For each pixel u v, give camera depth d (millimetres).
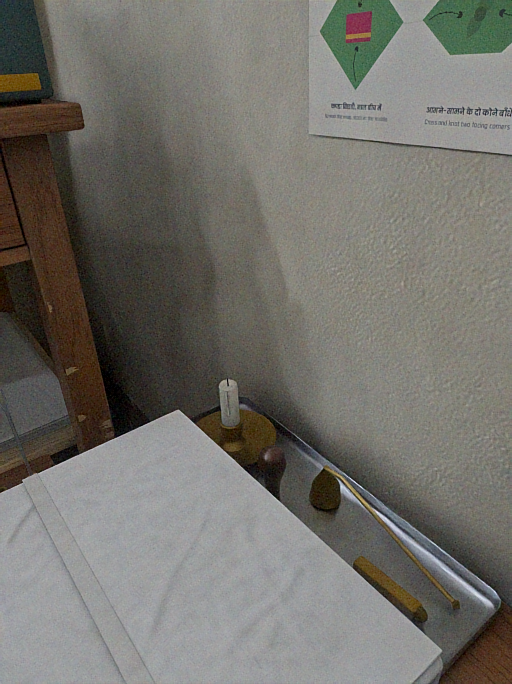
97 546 349
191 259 689
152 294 847
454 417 407
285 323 557
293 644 286
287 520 362
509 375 354
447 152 337
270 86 453
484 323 357
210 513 370
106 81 720
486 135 310
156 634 294
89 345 618
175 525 362
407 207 377
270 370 617
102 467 417
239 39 465
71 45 778
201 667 277
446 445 424
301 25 401
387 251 406
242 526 359
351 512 493
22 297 1174
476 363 373
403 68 340
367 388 482
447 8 304
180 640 290
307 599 309
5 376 818
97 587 321
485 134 311
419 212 370
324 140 422
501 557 416
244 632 293
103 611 307
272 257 536
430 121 337
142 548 346
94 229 979
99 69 726
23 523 372
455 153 332
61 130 480
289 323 551
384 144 375
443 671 358
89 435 669
